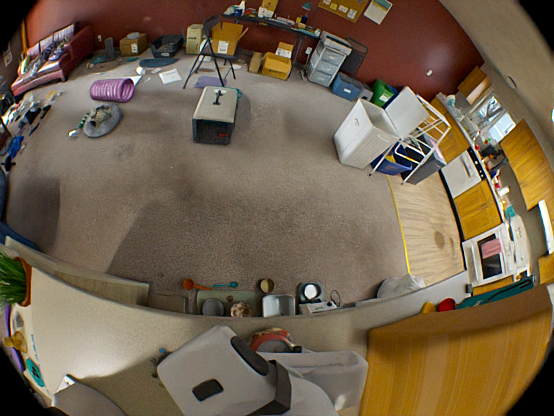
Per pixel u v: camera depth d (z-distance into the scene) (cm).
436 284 38.9
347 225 152.7
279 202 142.6
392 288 122.0
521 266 106.0
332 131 203.9
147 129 134.4
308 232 139.0
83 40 108.5
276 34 210.9
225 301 101.5
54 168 87.3
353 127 162.1
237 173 142.5
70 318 13.6
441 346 13.7
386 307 31.7
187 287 98.1
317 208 150.7
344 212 157.6
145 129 133.8
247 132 164.0
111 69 153.8
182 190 123.3
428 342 16.0
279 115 188.0
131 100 142.1
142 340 18.0
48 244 66.5
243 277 111.6
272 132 173.2
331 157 182.8
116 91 119.9
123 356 15.3
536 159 80.7
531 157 90.8
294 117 193.9
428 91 264.8
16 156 60.8
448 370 10.6
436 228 198.7
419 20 145.4
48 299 12.3
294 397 6.6
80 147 104.9
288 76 233.5
